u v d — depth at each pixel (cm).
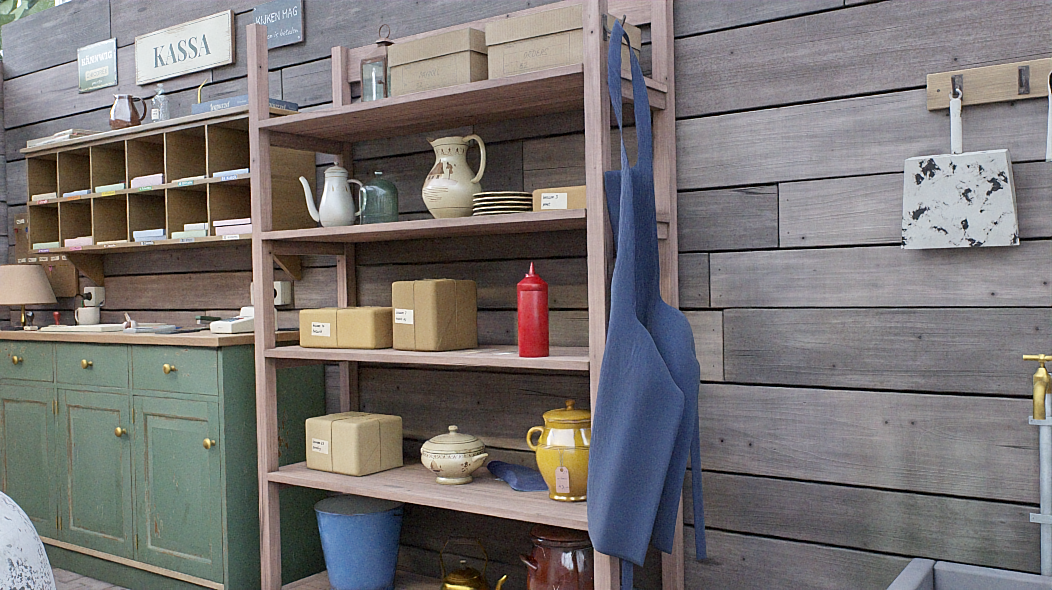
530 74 224.7
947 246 206.2
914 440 214.9
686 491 248.3
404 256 303.9
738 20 236.8
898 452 216.9
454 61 245.2
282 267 326.8
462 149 263.9
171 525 308.8
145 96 383.3
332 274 323.2
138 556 319.9
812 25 226.0
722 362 241.6
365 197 294.1
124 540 324.6
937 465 212.1
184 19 367.5
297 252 296.3
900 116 214.8
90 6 405.0
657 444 205.8
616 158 257.8
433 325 256.1
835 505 225.8
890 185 216.6
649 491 206.2
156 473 312.9
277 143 290.0
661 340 210.1
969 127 206.5
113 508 328.2
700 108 243.3
